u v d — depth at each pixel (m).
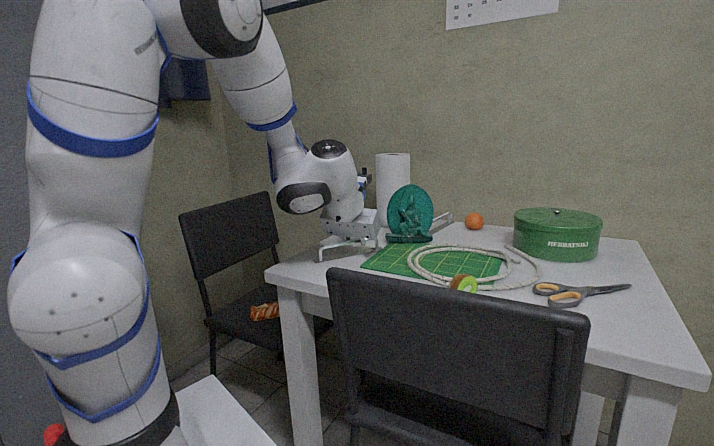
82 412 0.379
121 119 0.344
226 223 1.260
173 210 1.489
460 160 1.158
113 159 0.346
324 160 0.685
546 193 1.054
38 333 0.284
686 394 1.002
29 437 0.719
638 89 0.889
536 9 0.952
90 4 0.317
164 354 1.519
